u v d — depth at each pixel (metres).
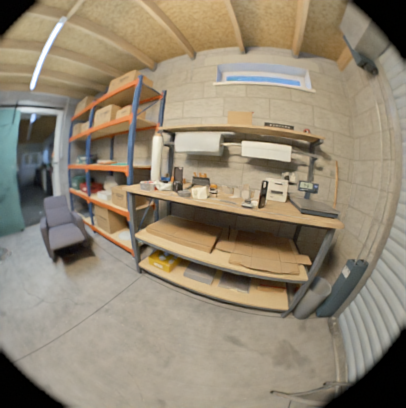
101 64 1.120
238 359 0.434
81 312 0.595
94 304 0.722
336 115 0.757
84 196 1.724
